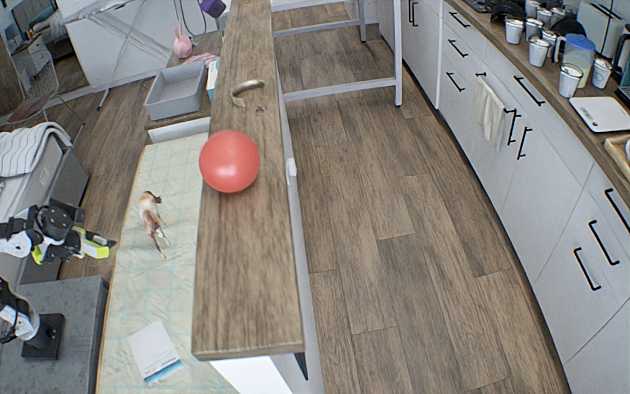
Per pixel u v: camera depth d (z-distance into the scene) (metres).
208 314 0.461
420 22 2.309
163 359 0.815
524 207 1.508
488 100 1.576
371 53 3.207
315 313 1.689
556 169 1.218
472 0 1.679
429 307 1.633
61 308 0.942
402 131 2.455
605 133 0.950
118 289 0.963
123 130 2.899
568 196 1.162
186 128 1.452
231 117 0.740
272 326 0.442
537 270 1.440
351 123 2.567
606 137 0.938
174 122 1.418
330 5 4.116
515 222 1.611
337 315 1.669
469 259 1.766
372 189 2.150
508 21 1.312
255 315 0.455
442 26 2.019
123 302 0.933
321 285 1.784
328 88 2.485
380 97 2.737
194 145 1.346
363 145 2.405
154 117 1.416
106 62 3.303
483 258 1.757
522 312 1.529
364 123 2.552
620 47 1.016
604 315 0.968
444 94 2.251
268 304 0.463
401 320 1.611
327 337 1.603
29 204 1.809
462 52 1.846
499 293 1.617
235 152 0.540
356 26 3.631
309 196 2.170
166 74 1.579
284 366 0.582
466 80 1.883
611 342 0.917
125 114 3.068
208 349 0.428
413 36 2.523
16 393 0.745
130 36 2.994
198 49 1.824
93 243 0.785
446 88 2.196
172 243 1.055
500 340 1.463
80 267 1.997
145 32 3.177
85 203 2.368
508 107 1.503
